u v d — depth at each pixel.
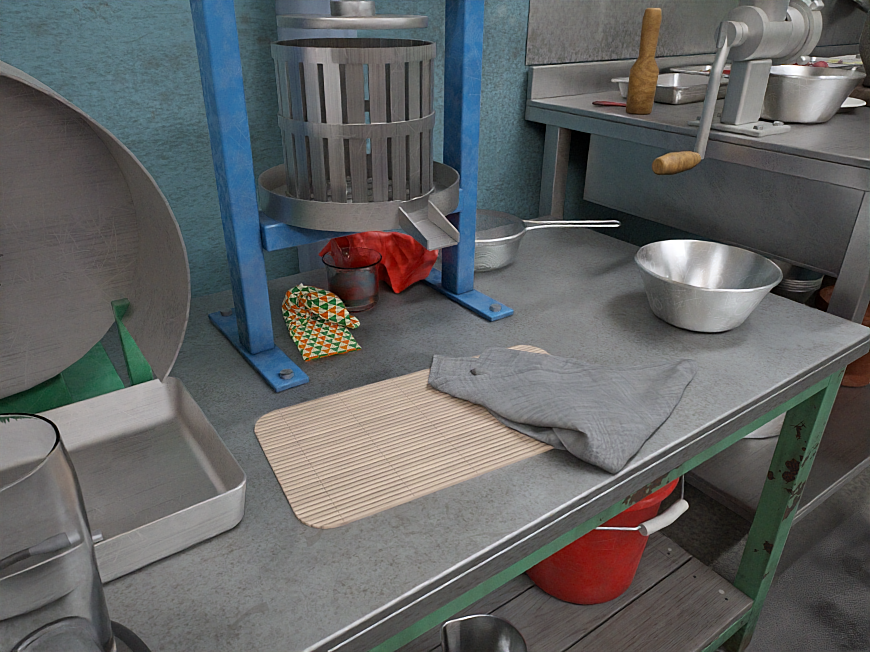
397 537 0.512
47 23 0.806
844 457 1.274
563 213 1.491
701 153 0.970
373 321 0.851
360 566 0.486
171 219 0.470
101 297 0.599
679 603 1.037
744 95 0.963
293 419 0.649
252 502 0.546
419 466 0.585
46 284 0.568
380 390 0.697
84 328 0.600
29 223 0.543
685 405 0.681
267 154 1.032
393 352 0.777
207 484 0.562
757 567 1.024
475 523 0.526
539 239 1.143
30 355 0.582
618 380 0.703
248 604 0.455
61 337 0.592
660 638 0.980
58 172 0.541
